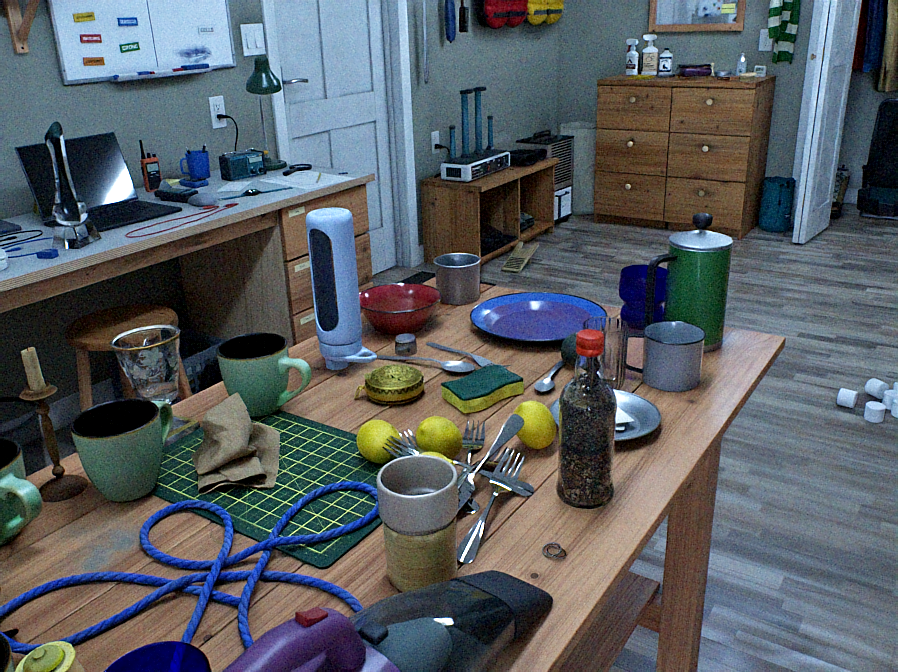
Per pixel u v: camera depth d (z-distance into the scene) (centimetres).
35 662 56.7
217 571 82.7
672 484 97.7
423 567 79.2
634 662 172.2
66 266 202.0
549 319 149.0
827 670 168.3
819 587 191.8
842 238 458.8
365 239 302.1
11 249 212.1
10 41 243.7
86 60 262.8
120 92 276.7
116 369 280.8
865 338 326.9
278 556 87.5
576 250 455.4
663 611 152.2
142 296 299.2
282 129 339.5
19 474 89.8
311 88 364.1
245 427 102.1
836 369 301.2
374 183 413.4
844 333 332.4
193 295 304.4
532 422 102.5
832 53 412.8
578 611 78.0
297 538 87.5
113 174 253.7
